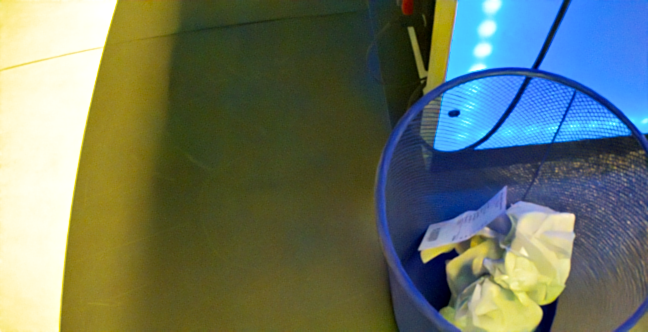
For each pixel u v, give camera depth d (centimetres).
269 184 76.3
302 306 66.9
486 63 54.5
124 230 74.1
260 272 69.7
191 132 82.0
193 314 67.1
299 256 70.5
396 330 64.3
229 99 84.6
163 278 70.0
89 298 68.9
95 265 71.5
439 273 67.4
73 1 103.0
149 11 97.8
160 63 90.1
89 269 71.2
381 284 67.6
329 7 93.8
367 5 93.4
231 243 72.1
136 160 80.1
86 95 88.1
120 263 71.5
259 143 79.9
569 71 56.0
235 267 70.2
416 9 68.6
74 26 98.4
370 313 65.8
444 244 56.5
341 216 73.0
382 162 42.2
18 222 75.9
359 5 93.5
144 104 85.7
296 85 85.0
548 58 53.9
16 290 69.8
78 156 81.5
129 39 94.2
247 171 77.6
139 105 85.7
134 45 93.2
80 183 78.8
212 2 97.2
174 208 75.4
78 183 78.8
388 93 82.9
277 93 84.5
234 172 77.7
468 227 58.5
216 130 81.8
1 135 85.6
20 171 81.0
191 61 89.6
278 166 77.7
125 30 95.7
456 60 53.9
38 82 91.4
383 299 66.6
